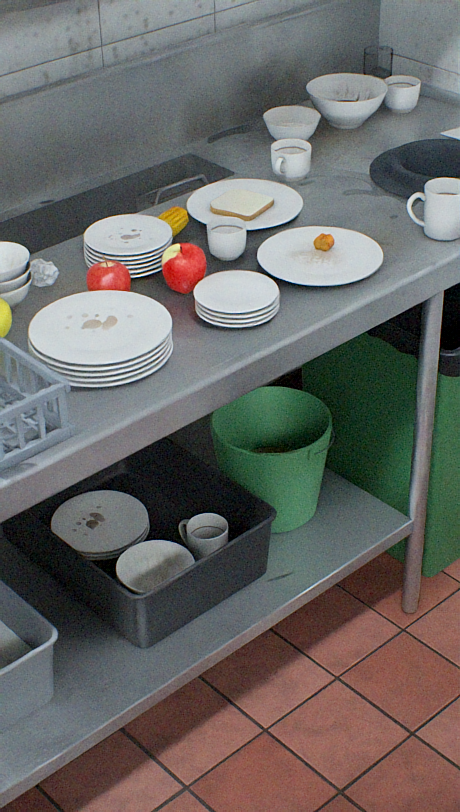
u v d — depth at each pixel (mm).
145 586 2441
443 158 2701
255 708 2586
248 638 2401
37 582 2509
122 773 2456
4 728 2191
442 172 2719
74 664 2323
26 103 2452
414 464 2576
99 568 2535
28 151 2501
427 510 2783
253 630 2402
